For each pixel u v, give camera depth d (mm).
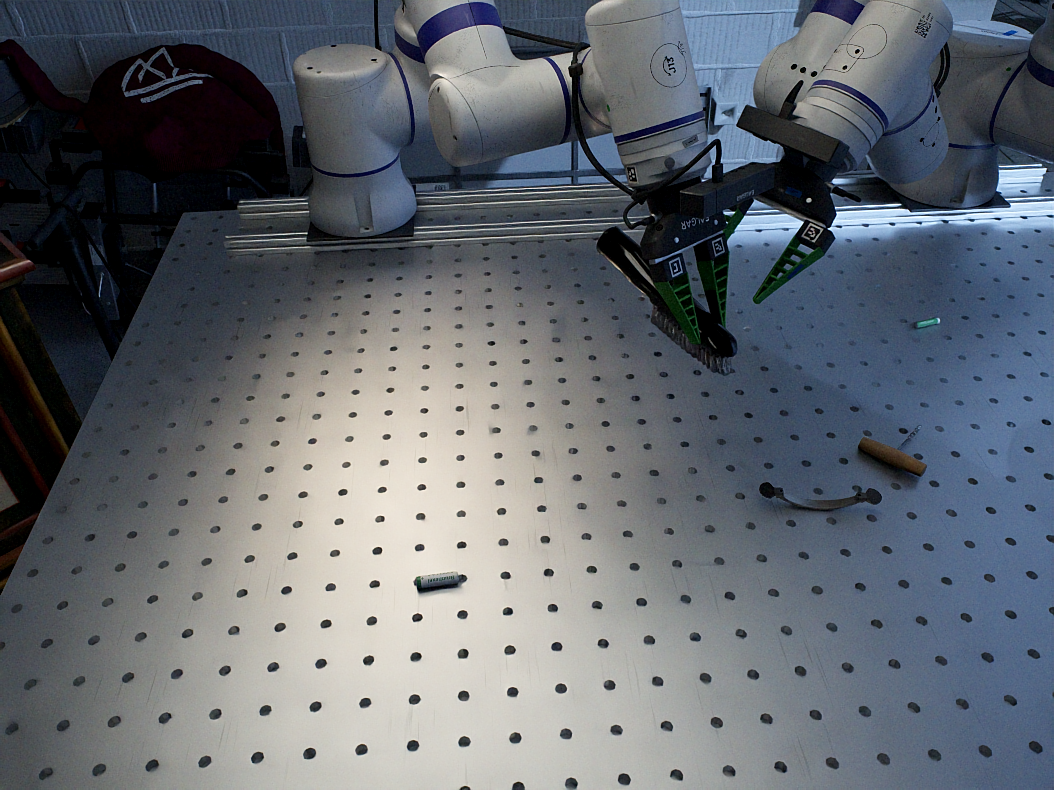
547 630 947
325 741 853
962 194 1568
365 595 985
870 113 943
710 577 998
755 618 955
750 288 1448
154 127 2307
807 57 1116
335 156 1442
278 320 1396
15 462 1650
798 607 965
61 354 2700
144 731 864
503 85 934
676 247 931
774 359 1303
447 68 937
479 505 1087
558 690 905
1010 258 1509
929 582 989
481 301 1430
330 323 1388
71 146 2320
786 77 1130
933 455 1144
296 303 1433
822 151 895
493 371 1290
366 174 1469
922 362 1293
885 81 936
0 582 1730
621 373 1282
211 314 1412
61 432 1675
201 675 910
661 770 827
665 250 924
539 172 2751
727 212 1585
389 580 1001
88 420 1219
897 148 1047
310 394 1255
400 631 948
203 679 907
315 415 1223
